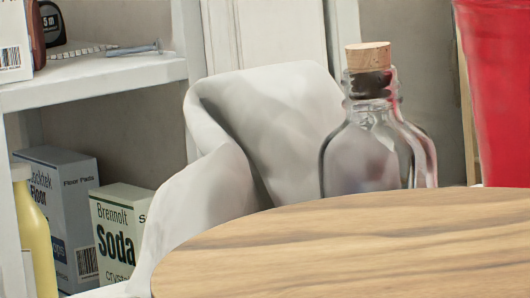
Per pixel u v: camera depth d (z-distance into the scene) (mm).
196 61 1716
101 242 1847
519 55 423
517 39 422
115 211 1797
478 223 335
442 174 4438
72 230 1950
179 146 1857
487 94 440
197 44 1714
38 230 1668
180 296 298
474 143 4204
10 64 1620
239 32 1678
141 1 1866
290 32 1720
